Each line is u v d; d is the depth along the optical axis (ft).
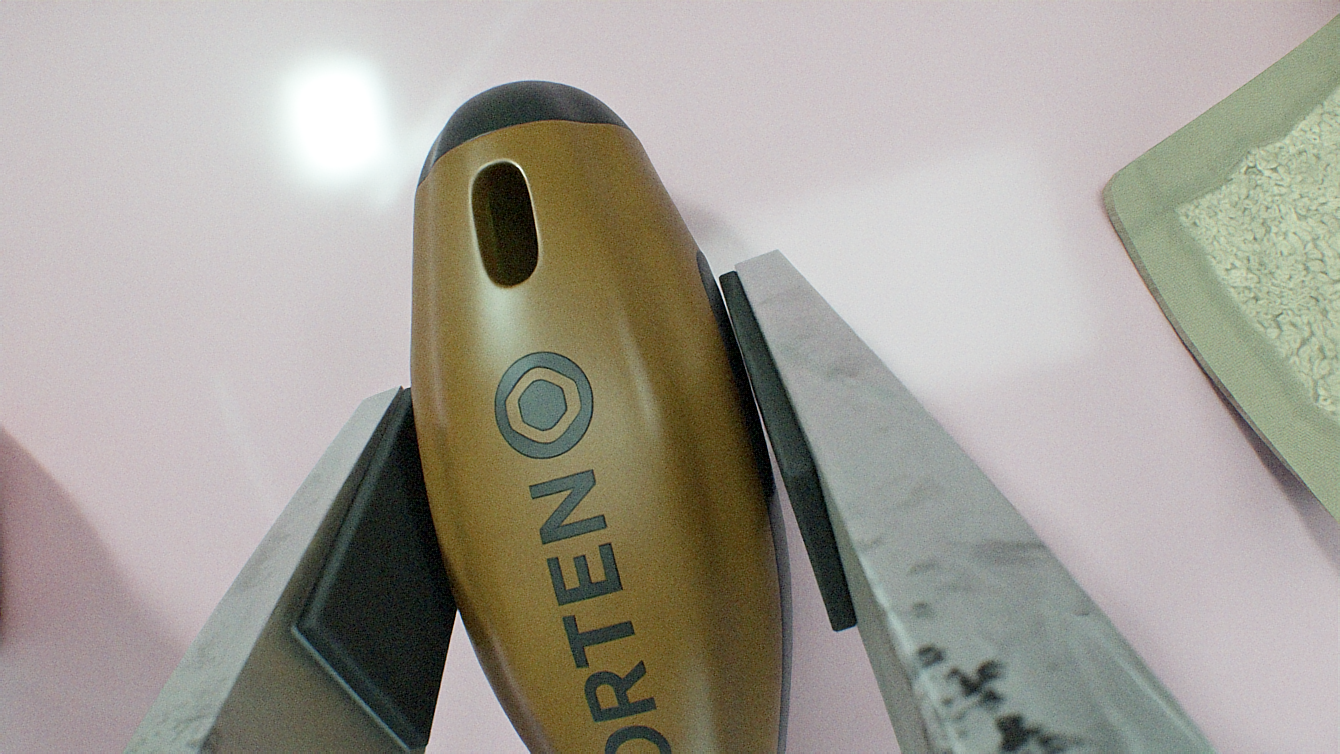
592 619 0.172
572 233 0.184
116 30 0.319
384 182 0.296
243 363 0.301
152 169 0.312
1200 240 0.249
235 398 0.301
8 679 0.315
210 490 0.301
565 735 0.179
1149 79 0.259
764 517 0.194
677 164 0.281
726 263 0.277
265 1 0.308
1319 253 0.233
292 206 0.301
